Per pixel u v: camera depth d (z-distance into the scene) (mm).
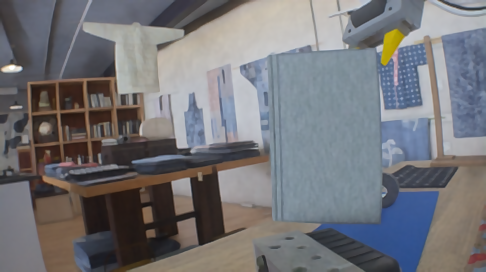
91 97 5732
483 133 1056
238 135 4426
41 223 3965
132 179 1882
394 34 362
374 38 416
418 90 2661
